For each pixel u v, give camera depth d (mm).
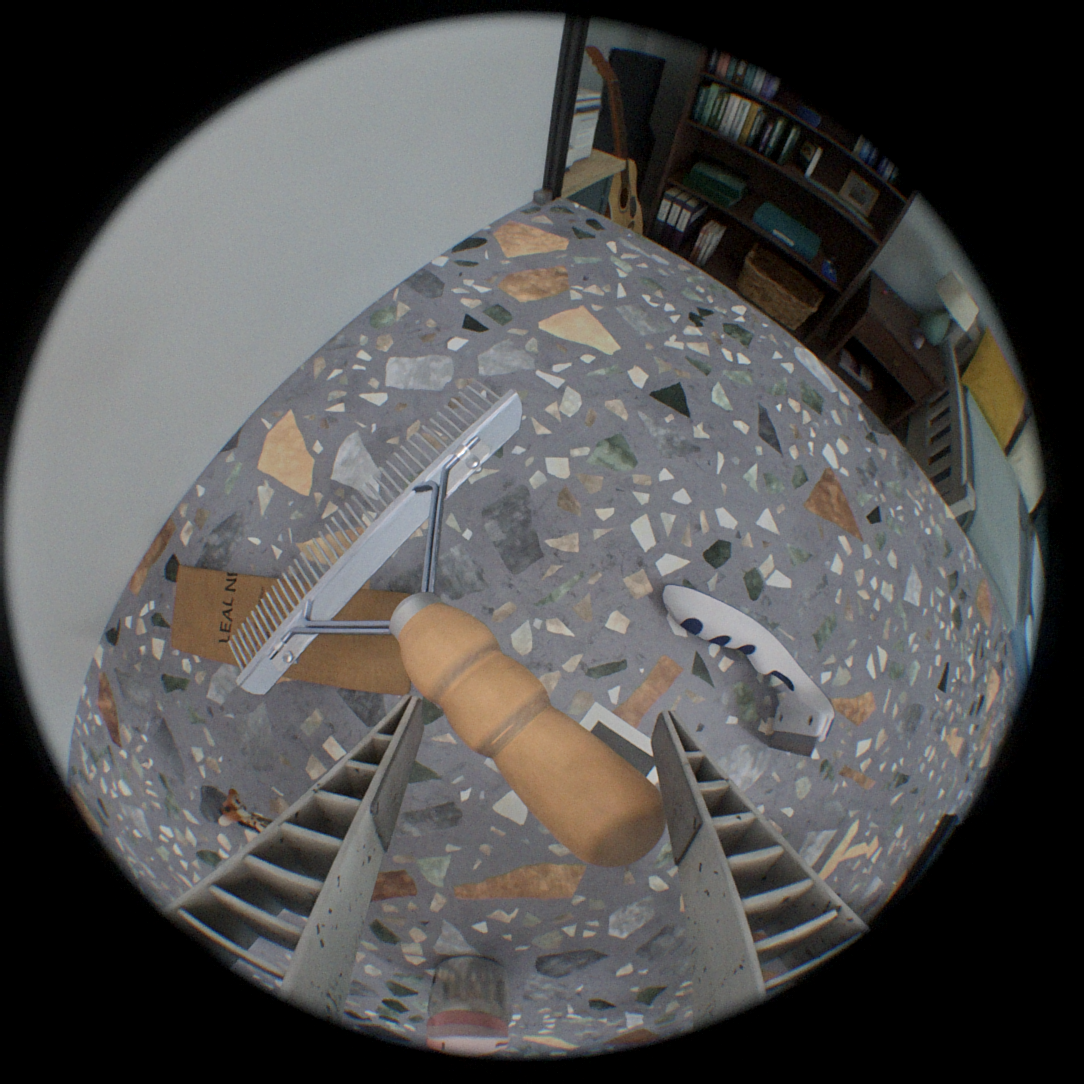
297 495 345
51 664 204
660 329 416
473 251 434
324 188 242
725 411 394
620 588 341
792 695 283
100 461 217
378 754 103
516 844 282
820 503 376
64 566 210
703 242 1448
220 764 277
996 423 854
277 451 355
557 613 333
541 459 366
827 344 1368
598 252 446
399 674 310
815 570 356
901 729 315
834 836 283
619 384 392
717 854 65
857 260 1105
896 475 397
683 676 325
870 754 308
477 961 233
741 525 362
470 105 260
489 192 400
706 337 419
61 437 161
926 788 290
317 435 361
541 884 273
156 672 291
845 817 288
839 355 1391
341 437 362
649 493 364
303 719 297
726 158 1164
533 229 452
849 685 328
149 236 138
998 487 829
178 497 331
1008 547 766
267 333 314
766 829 70
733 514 365
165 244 158
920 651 340
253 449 354
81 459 194
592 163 696
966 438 869
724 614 297
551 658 324
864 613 348
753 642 293
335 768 87
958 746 304
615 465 369
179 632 301
